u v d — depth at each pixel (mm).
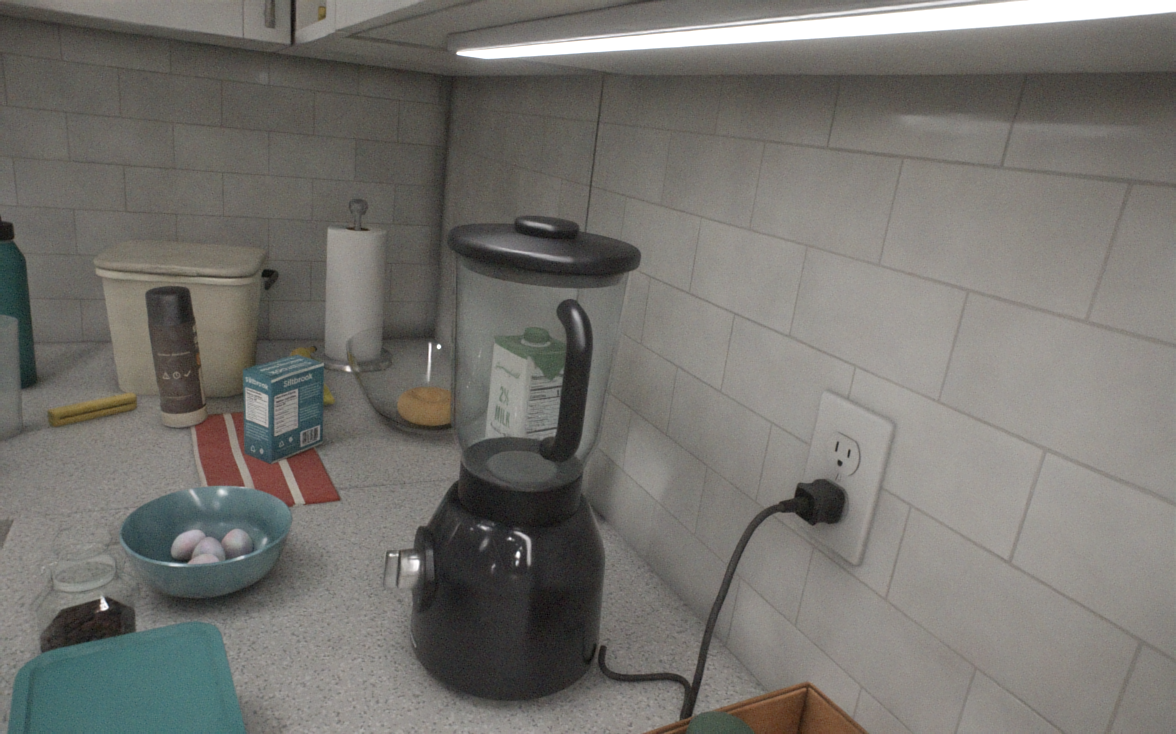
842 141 591
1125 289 413
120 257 1107
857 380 583
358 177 1453
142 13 975
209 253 1199
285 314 1476
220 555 740
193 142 1324
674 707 653
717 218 735
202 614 698
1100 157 423
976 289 492
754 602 699
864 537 576
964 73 491
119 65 1248
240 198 1381
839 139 593
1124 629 418
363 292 1341
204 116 1319
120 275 1082
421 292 1573
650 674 680
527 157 1142
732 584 727
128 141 1285
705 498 763
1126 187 412
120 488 892
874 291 566
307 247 1455
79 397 1123
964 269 499
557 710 634
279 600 730
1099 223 424
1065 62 398
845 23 260
